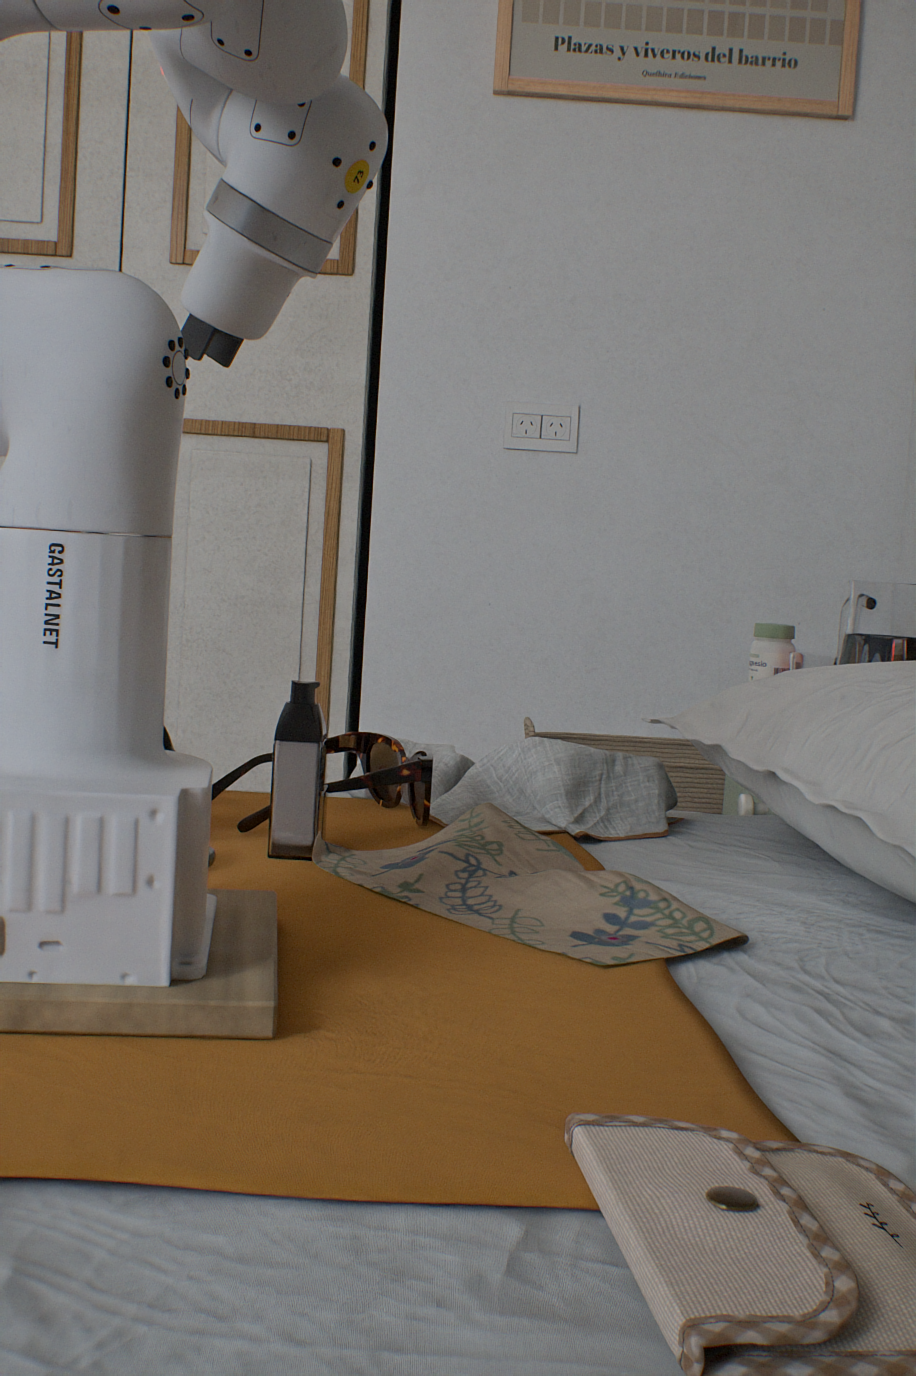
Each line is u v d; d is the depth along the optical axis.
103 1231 0.422
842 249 2.365
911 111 2.349
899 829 0.736
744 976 0.722
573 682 2.415
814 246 2.364
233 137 0.882
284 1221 0.429
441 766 1.114
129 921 0.576
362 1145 0.475
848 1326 0.369
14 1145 0.457
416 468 2.382
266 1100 0.509
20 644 0.602
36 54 2.331
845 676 1.009
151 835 0.574
